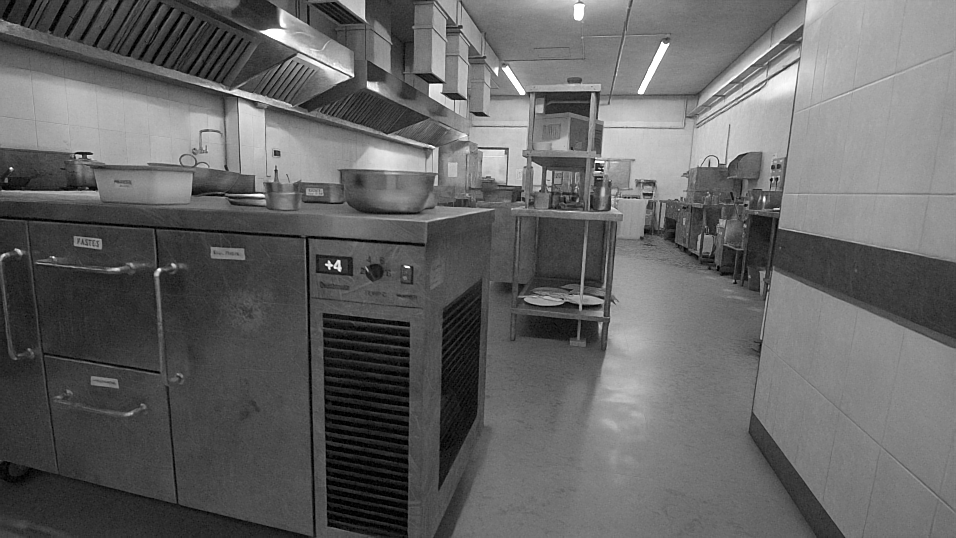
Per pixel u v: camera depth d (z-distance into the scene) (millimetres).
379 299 969
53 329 1203
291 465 1086
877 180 1204
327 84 4857
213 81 3933
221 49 3736
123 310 1136
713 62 8627
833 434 1322
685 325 3589
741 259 5953
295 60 4485
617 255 7533
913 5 1100
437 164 10031
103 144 3269
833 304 1378
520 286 4828
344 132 6481
